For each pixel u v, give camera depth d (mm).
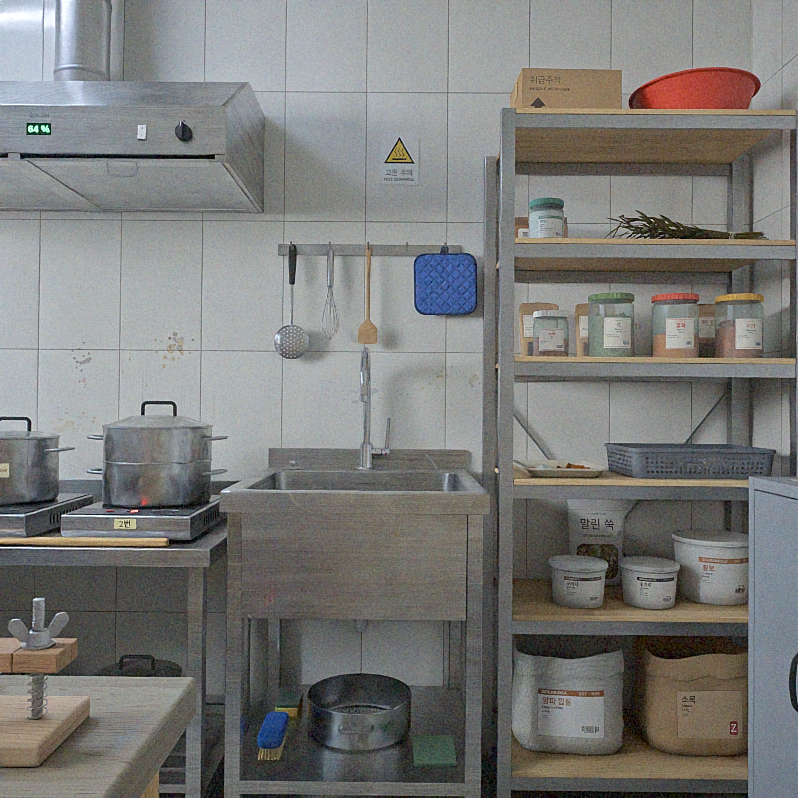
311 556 1651
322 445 2271
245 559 1652
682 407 2265
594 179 2277
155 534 1708
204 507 1852
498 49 2285
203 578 1680
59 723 531
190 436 1851
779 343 2096
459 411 2269
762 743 1503
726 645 2130
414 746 1815
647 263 2126
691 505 2262
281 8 2291
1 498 1828
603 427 2266
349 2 2290
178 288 2280
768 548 1486
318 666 2261
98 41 2122
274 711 2035
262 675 2262
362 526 1651
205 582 1696
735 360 1867
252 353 2276
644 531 2261
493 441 2230
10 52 2294
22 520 1705
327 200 2281
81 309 2281
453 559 1649
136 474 1799
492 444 2230
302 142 2284
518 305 2273
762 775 1502
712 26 2282
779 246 1873
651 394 2267
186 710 632
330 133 2284
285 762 1747
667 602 1927
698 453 1907
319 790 1659
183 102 1814
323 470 2181
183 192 2056
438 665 2259
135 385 2277
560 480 1865
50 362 2280
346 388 2273
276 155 2284
